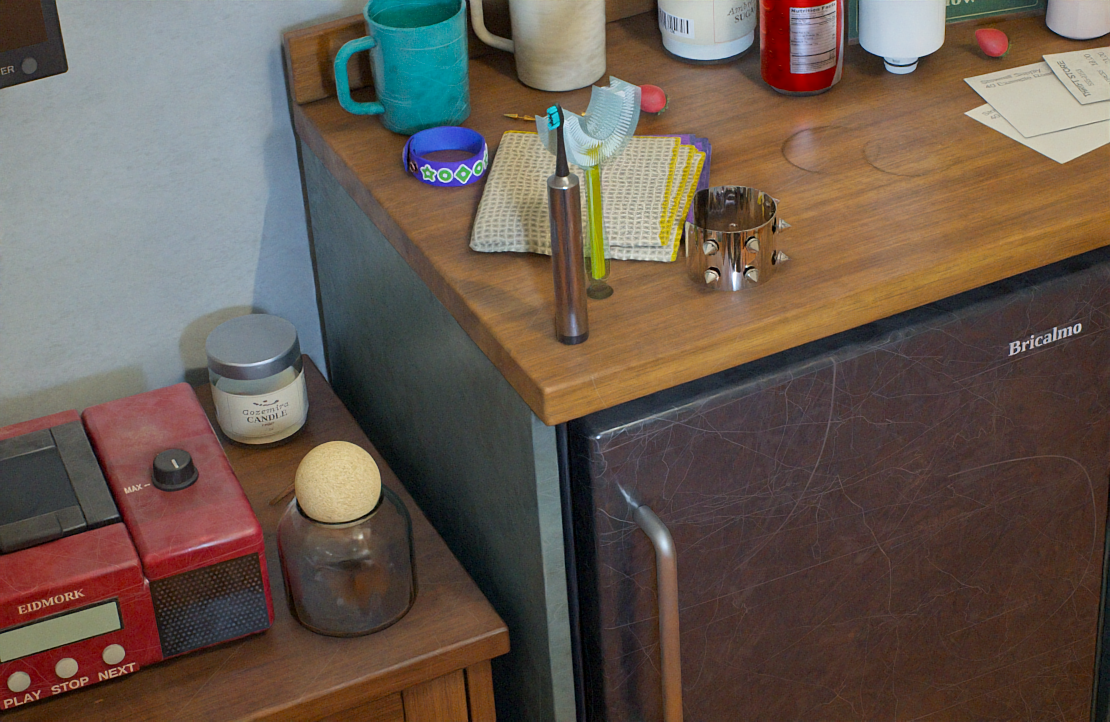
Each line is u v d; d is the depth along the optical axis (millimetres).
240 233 2059
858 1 1999
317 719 1766
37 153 1940
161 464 1787
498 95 1980
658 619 1803
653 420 1707
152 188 2001
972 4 2025
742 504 1784
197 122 1990
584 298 1658
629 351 1664
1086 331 1856
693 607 1813
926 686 1976
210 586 1756
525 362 1660
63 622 1721
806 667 1901
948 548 1907
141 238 2019
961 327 1794
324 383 2080
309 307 2126
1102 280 1836
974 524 1906
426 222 1820
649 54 2025
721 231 1764
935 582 1919
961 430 1848
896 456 1831
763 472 1777
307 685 1763
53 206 1969
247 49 1977
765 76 1953
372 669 1773
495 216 1788
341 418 2036
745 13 1988
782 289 1718
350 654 1788
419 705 1823
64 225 1982
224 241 2056
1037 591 1980
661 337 1676
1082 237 1784
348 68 1985
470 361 1764
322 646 1797
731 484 1769
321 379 2085
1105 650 2102
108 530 1753
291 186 2059
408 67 1890
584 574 1788
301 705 1752
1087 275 1829
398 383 1954
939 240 1760
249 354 1968
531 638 1825
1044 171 1833
